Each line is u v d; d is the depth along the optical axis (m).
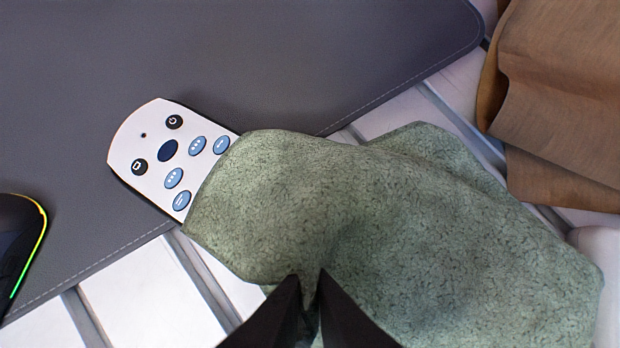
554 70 0.198
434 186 0.132
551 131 0.168
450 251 0.124
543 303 0.123
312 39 0.209
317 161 0.133
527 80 0.182
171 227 0.171
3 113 0.191
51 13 0.213
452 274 0.121
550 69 0.197
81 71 0.200
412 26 0.213
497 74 0.202
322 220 0.110
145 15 0.213
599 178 0.171
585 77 0.199
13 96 0.194
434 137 0.174
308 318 0.110
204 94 0.196
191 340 0.157
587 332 0.126
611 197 0.177
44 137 0.186
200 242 0.139
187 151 0.157
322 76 0.200
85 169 0.181
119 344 0.156
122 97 0.195
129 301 0.162
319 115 0.192
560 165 0.172
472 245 0.126
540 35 0.203
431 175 0.136
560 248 0.128
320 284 0.105
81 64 0.201
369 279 0.122
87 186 0.178
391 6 0.217
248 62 0.203
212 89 0.197
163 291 0.164
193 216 0.144
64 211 0.173
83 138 0.186
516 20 0.201
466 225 0.128
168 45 0.206
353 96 0.196
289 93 0.196
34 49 0.204
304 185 0.123
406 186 0.125
